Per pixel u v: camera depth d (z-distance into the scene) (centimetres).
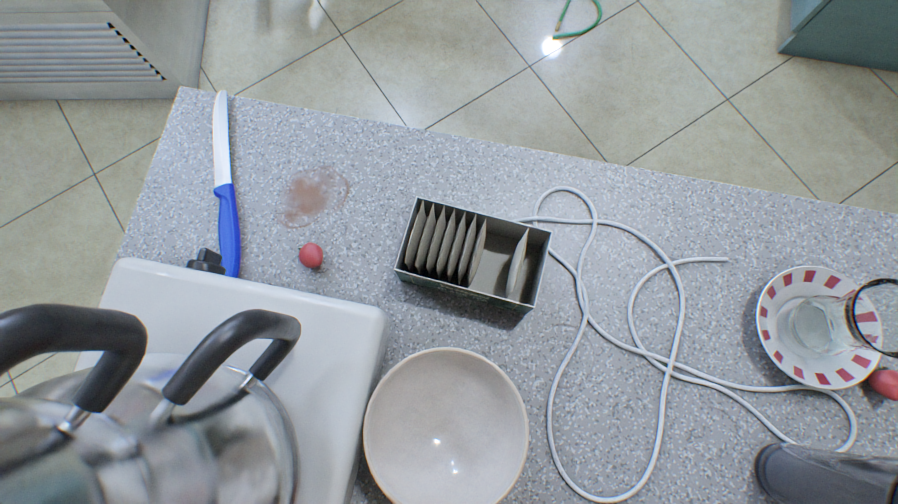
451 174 47.9
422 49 154.9
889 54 143.8
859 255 45.3
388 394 39.0
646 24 155.7
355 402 36.5
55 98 151.9
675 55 152.8
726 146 145.0
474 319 44.4
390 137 49.0
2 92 148.5
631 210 46.7
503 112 149.0
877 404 42.1
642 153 145.0
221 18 159.1
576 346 43.3
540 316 44.4
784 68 151.0
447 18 157.6
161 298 38.5
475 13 157.8
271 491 29.1
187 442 24.7
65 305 17.1
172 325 38.0
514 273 39.3
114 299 38.6
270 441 30.4
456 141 48.8
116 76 139.0
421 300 45.0
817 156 143.8
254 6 160.0
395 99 150.8
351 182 47.9
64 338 16.4
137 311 38.3
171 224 47.2
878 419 41.8
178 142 49.3
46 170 147.0
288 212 47.2
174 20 140.1
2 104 152.7
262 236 46.7
